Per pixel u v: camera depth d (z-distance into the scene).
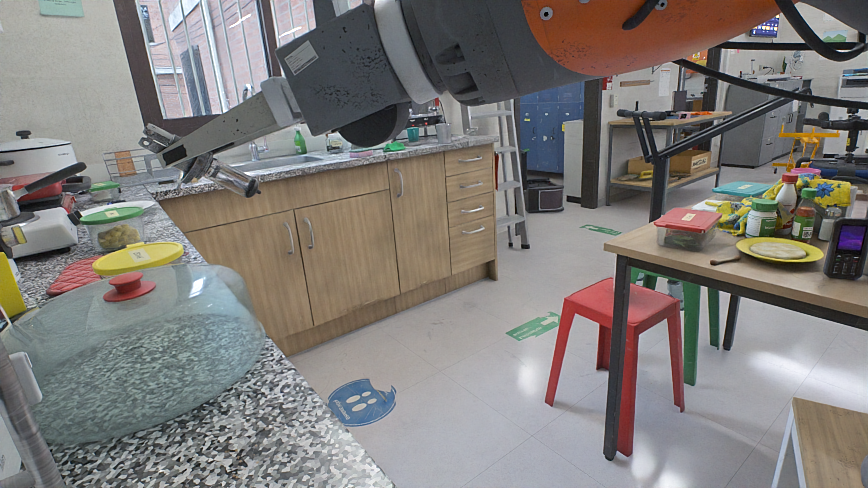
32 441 0.230
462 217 2.526
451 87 0.251
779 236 1.159
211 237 1.739
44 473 0.236
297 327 2.046
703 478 1.324
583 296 1.547
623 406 1.410
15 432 0.225
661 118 1.995
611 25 0.207
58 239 0.896
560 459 1.437
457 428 1.606
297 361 2.096
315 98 0.266
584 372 1.863
